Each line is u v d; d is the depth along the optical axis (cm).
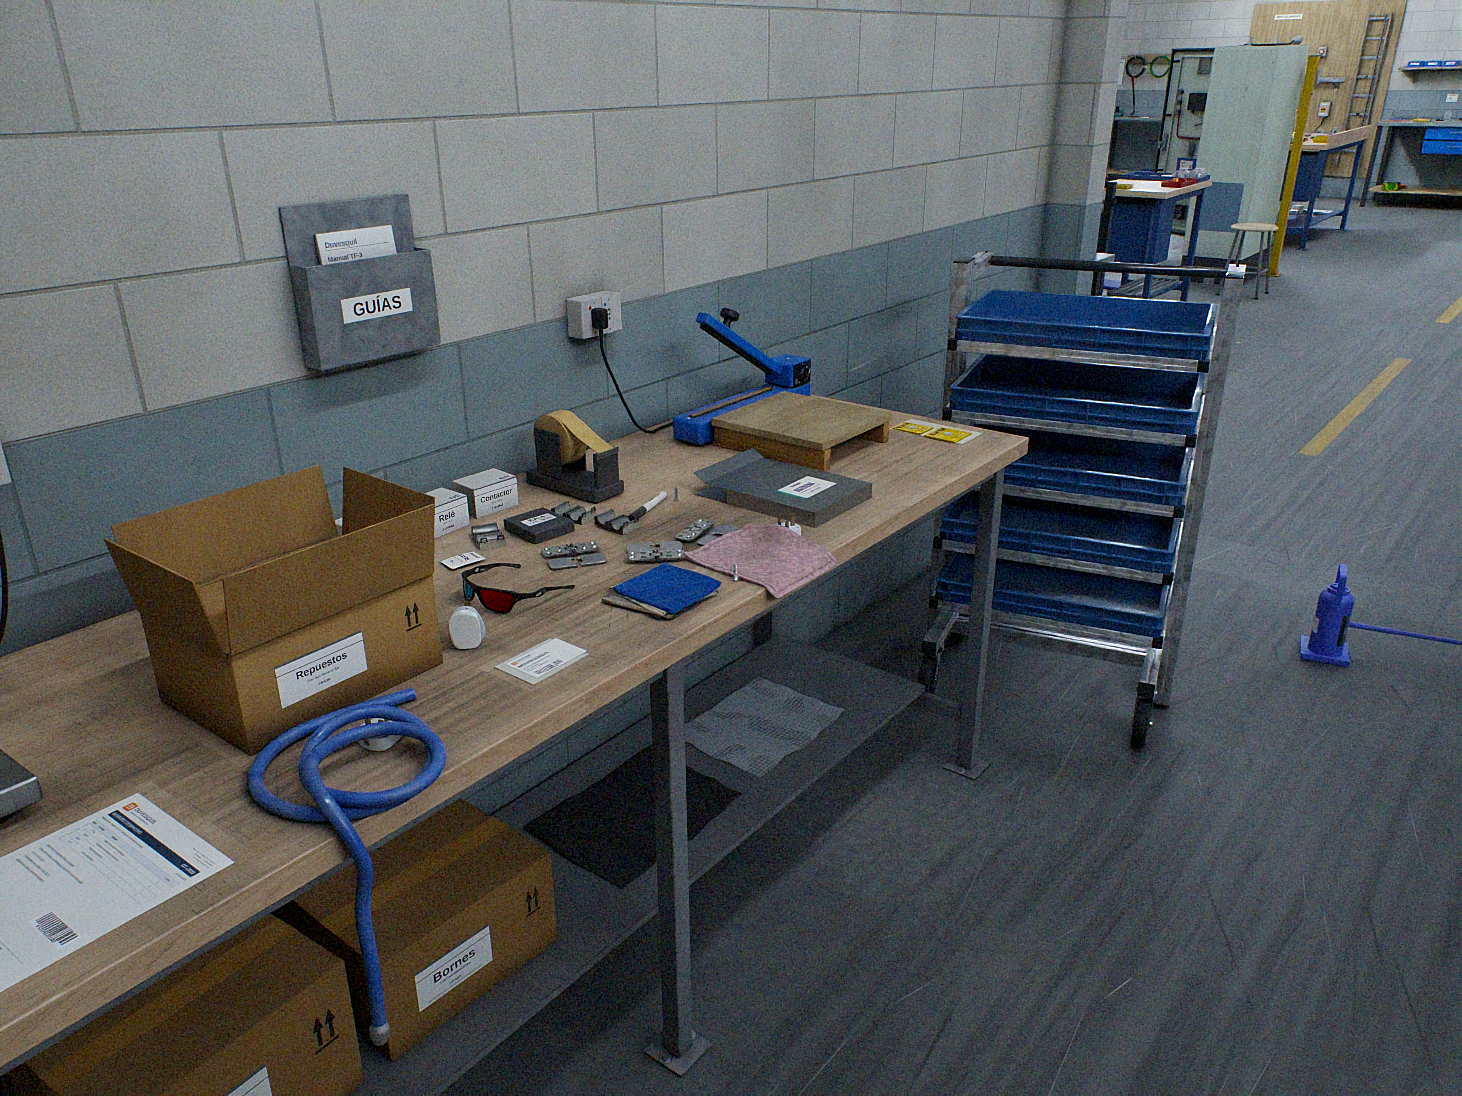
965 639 361.2
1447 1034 217.6
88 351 167.2
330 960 174.8
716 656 316.1
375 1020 135.3
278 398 192.4
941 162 347.8
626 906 221.5
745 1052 212.7
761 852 265.3
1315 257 1013.6
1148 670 304.6
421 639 160.6
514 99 216.0
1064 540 299.5
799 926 242.9
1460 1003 224.6
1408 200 1354.9
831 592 359.0
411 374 212.4
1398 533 439.1
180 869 123.7
